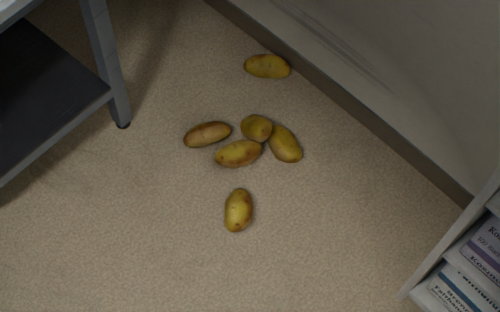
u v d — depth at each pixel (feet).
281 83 6.448
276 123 6.361
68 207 6.317
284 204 6.188
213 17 6.653
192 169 6.316
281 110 6.387
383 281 5.980
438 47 4.750
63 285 6.163
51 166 6.416
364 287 5.980
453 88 4.971
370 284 5.982
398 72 5.337
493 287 4.718
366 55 5.484
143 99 6.502
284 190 6.216
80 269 6.184
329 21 5.498
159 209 6.254
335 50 5.758
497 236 4.621
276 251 6.100
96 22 4.905
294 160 6.128
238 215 6.014
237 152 6.132
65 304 6.125
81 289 6.144
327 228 6.114
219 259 6.119
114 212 6.276
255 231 6.152
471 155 5.418
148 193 6.294
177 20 6.671
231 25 6.620
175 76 6.534
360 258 6.037
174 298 6.072
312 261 6.060
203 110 6.437
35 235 6.281
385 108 5.861
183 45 6.604
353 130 6.299
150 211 6.256
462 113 5.111
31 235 6.283
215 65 6.533
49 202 6.340
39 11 6.804
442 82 5.017
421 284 5.658
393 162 6.207
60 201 6.334
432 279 5.430
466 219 4.213
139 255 6.175
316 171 6.235
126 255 6.183
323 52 5.916
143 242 6.198
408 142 5.961
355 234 6.086
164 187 6.296
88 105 5.701
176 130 6.410
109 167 6.374
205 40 6.601
